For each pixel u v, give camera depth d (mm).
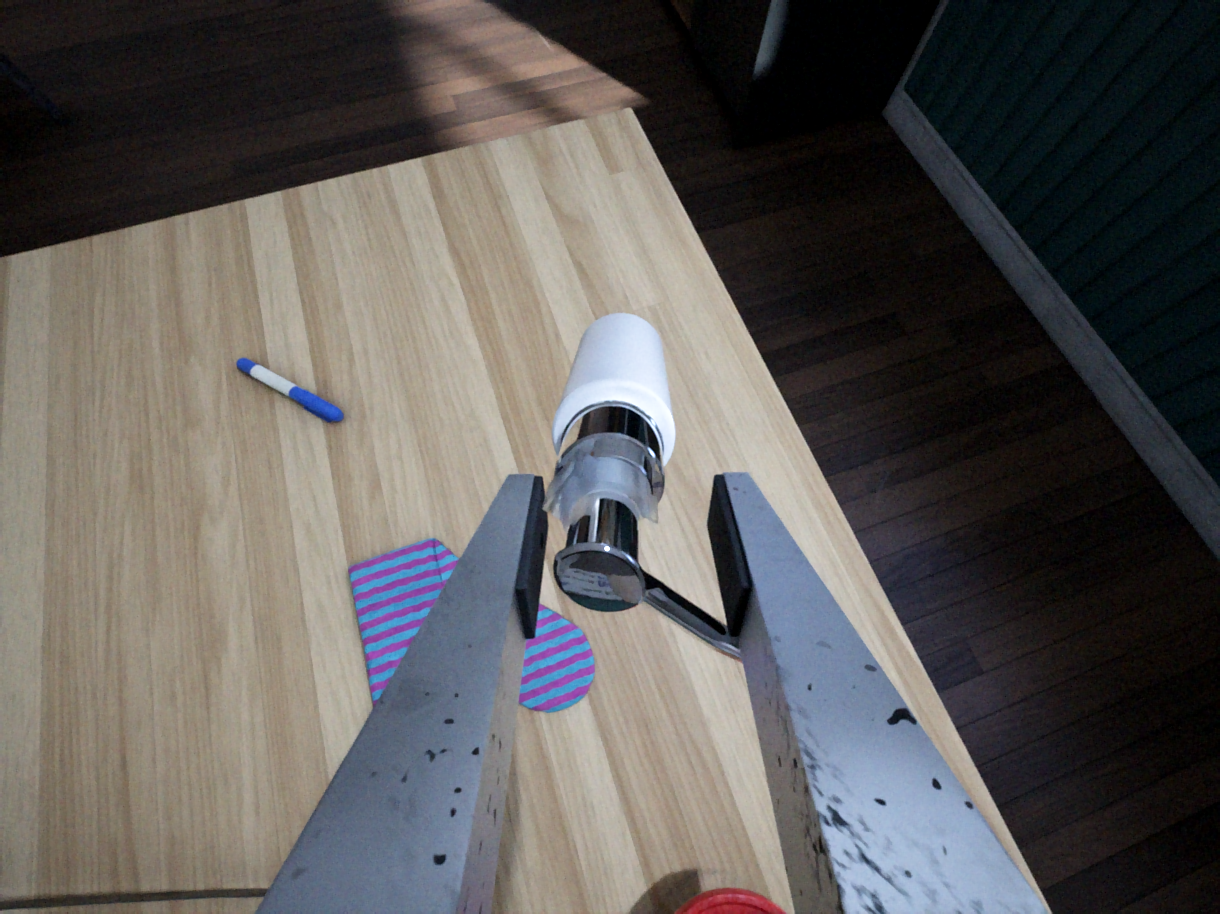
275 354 578
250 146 1855
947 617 1318
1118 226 1362
